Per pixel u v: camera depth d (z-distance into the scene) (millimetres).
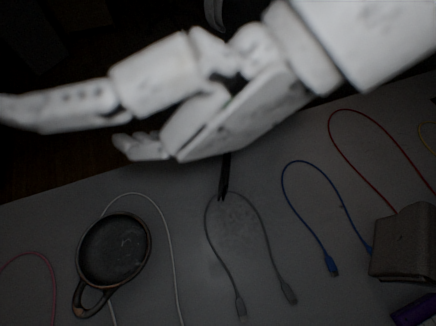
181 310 346
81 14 1707
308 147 495
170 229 404
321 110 548
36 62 1585
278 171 465
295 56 86
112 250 373
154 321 338
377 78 82
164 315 342
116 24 1985
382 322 344
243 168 467
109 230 386
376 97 573
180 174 457
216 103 99
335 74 89
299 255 387
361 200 438
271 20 89
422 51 74
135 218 375
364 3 63
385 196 443
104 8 1728
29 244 387
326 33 70
